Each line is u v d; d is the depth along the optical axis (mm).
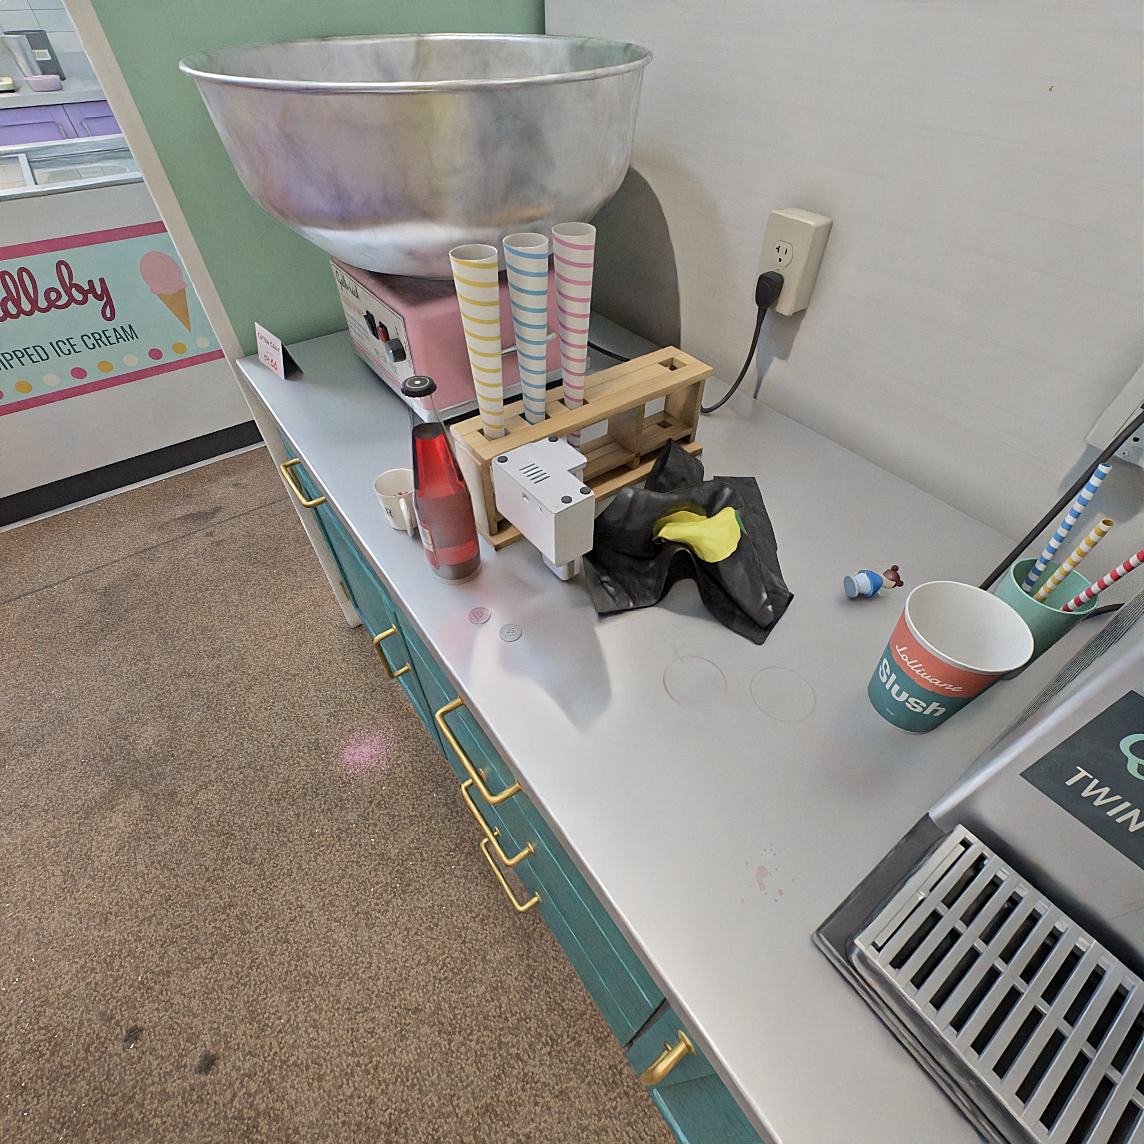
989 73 568
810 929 421
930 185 648
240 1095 953
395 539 707
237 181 900
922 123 629
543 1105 944
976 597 487
